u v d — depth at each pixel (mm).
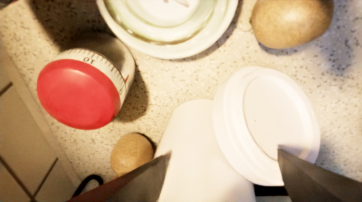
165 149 200
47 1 204
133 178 134
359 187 98
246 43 209
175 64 227
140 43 196
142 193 141
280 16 151
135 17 194
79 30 216
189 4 186
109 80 181
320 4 145
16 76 249
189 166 174
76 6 204
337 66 213
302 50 208
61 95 180
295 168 129
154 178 156
